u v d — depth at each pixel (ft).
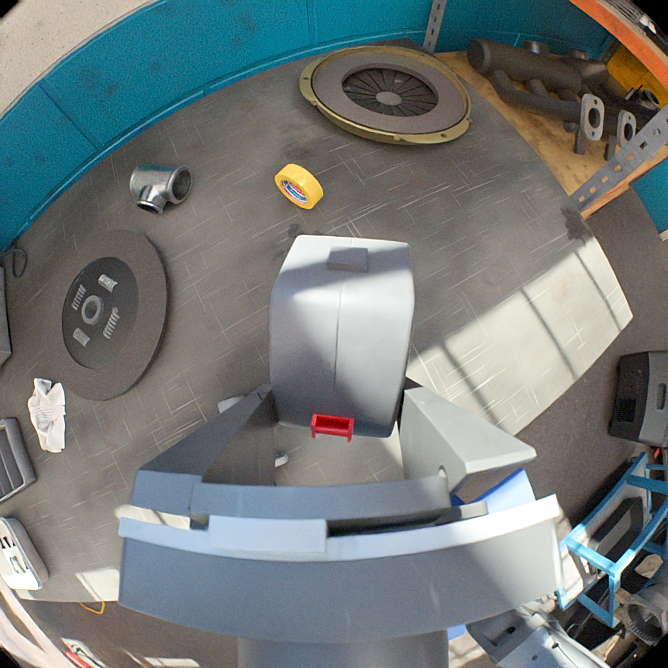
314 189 1.109
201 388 1.162
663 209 3.829
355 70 1.317
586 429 3.829
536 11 1.215
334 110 1.233
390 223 1.238
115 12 0.603
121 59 0.901
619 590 1.666
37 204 1.324
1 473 1.041
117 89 1.064
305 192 1.104
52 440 1.071
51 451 1.105
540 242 1.216
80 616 3.357
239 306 1.203
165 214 1.278
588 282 1.184
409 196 1.256
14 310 1.249
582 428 3.836
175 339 1.192
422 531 0.174
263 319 1.194
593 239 1.217
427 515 0.186
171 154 1.334
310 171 1.284
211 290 1.216
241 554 0.170
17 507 1.069
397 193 1.259
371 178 1.272
